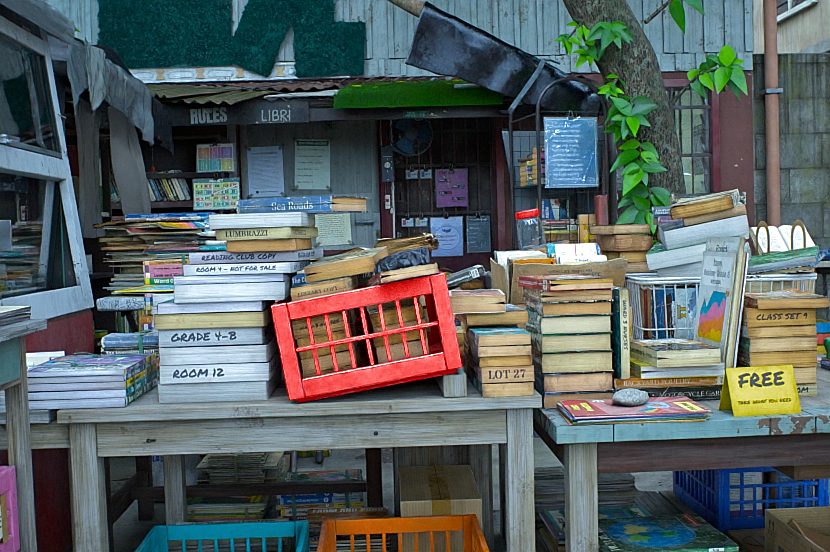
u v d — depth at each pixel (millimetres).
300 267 1950
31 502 1717
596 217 4486
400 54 5627
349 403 1810
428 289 1798
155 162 5622
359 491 2978
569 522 1870
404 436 1838
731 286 2036
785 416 1843
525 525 1850
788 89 5727
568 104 4699
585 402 1961
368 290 1794
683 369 2017
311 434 1832
